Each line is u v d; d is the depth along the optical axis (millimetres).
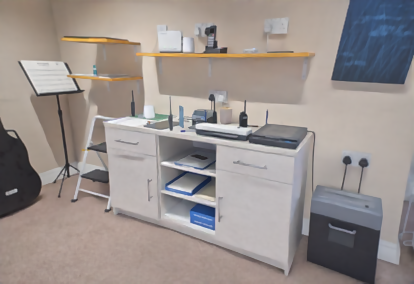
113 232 2118
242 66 2050
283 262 1697
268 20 1869
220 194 1794
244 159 1657
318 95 1862
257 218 1709
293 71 1898
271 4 1873
